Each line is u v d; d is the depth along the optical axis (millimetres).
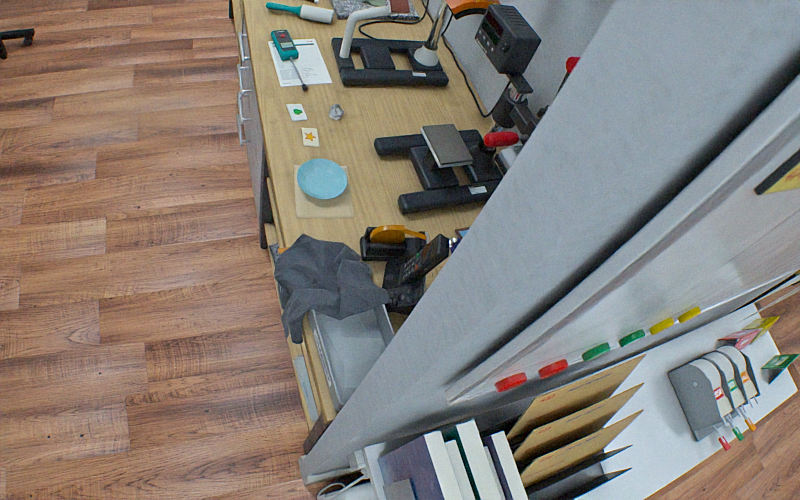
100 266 1680
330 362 899
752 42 124
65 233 1705
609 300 263
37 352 1439
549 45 1135
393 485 650
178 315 1671
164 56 2362
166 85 2253
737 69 135
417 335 392
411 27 1579
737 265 345
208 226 1899
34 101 1998
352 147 1210
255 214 1986
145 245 1779
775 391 1004
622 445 837
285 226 1040
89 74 2173
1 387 1335
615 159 178
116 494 1282
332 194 1107
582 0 998
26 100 1988
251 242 1912
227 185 2028
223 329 1691
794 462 1941
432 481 517
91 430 1365
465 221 1171
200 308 1709
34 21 2289
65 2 2433
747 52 128
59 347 1474
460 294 315
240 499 1388
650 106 158
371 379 534
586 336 352
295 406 1609
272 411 1578
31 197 1740
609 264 226
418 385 425
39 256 1623
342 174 1134
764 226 254
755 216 222
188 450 1428
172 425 1457
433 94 1404
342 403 807
